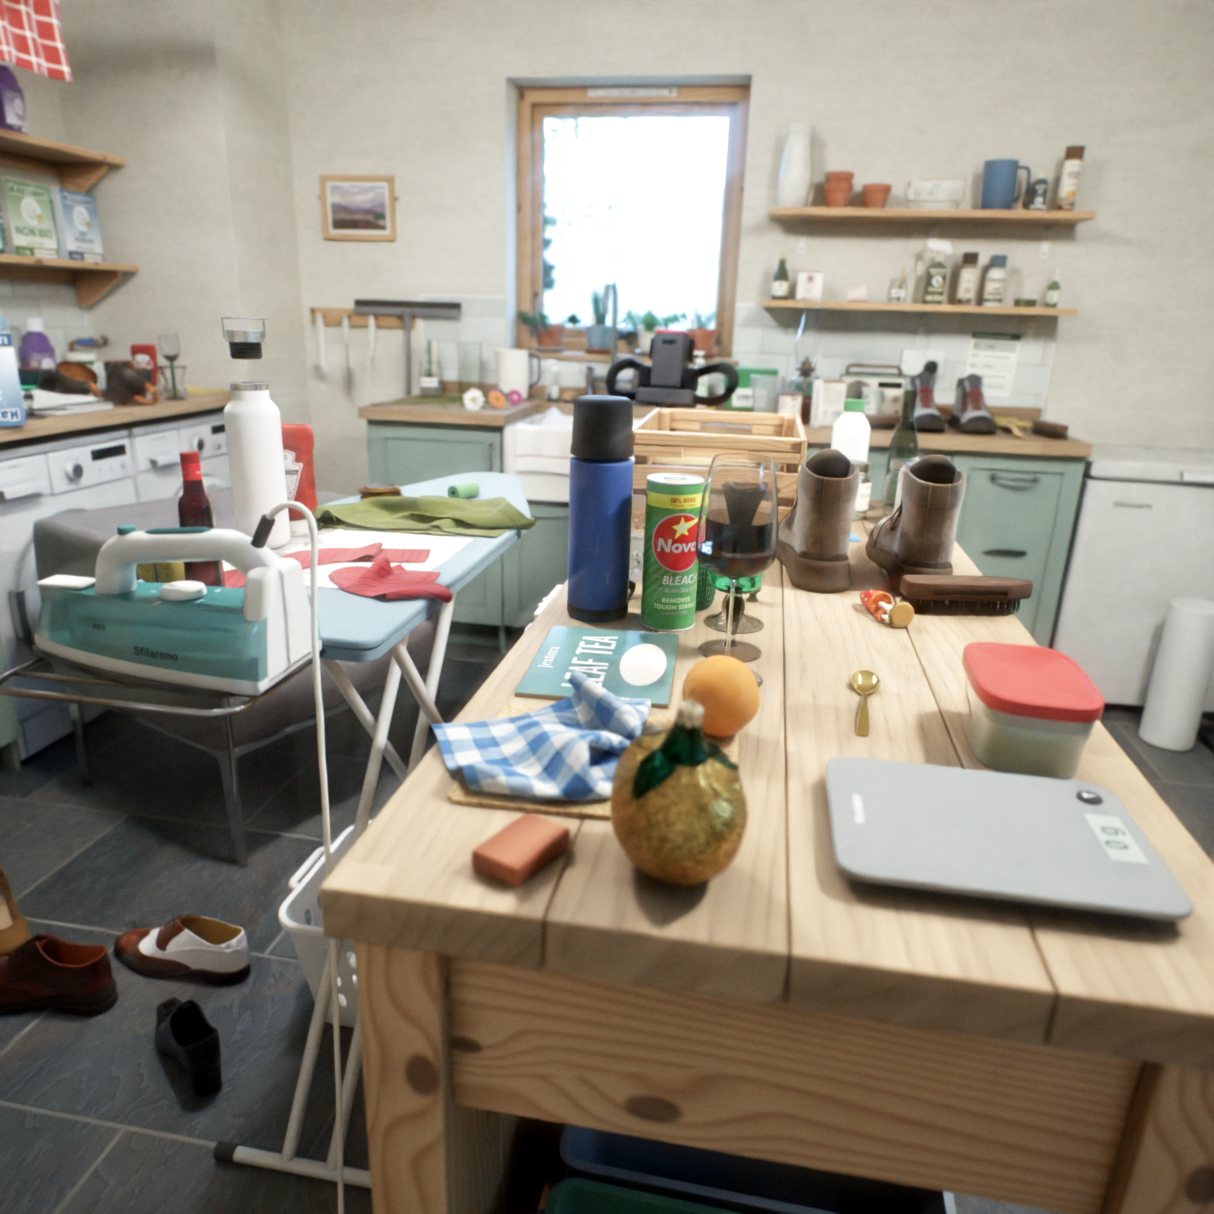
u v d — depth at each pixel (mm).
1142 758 2728
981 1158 588
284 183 3477
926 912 572
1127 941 551
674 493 1011
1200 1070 519
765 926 554
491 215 3447
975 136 3086
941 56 3032
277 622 833
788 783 727
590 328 3519
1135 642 2942
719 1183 1193
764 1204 966
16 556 2394
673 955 545
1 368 2223
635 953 550
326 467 3888
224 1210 1284
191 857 2094
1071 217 2920
